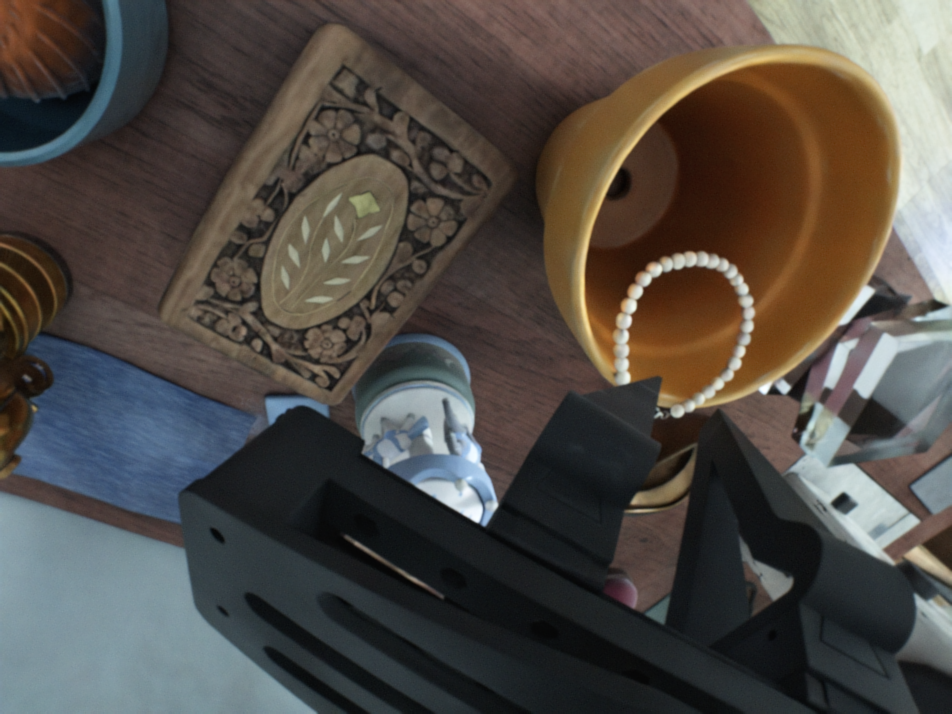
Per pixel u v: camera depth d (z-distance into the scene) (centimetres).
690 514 12.8
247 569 6.3
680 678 6.0
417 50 22.1
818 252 20.1
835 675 6.4
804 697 6.2
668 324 23.8
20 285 20.9
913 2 90.3
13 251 21.6
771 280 21.9
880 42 93.8
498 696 8.0
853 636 7.2
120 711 28.4
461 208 20.6
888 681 6.6
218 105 21.9
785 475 47.7
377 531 7.2
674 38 23.4
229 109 22.1
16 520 32.9
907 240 126.0
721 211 24.6
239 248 20.0
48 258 23.3
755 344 21.7
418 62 22.5
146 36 16.4
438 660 8.2
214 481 6.3
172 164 23.0
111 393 29.4
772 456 45.5
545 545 7.1
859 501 55.1
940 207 121.3
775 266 21.8
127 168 22.6
